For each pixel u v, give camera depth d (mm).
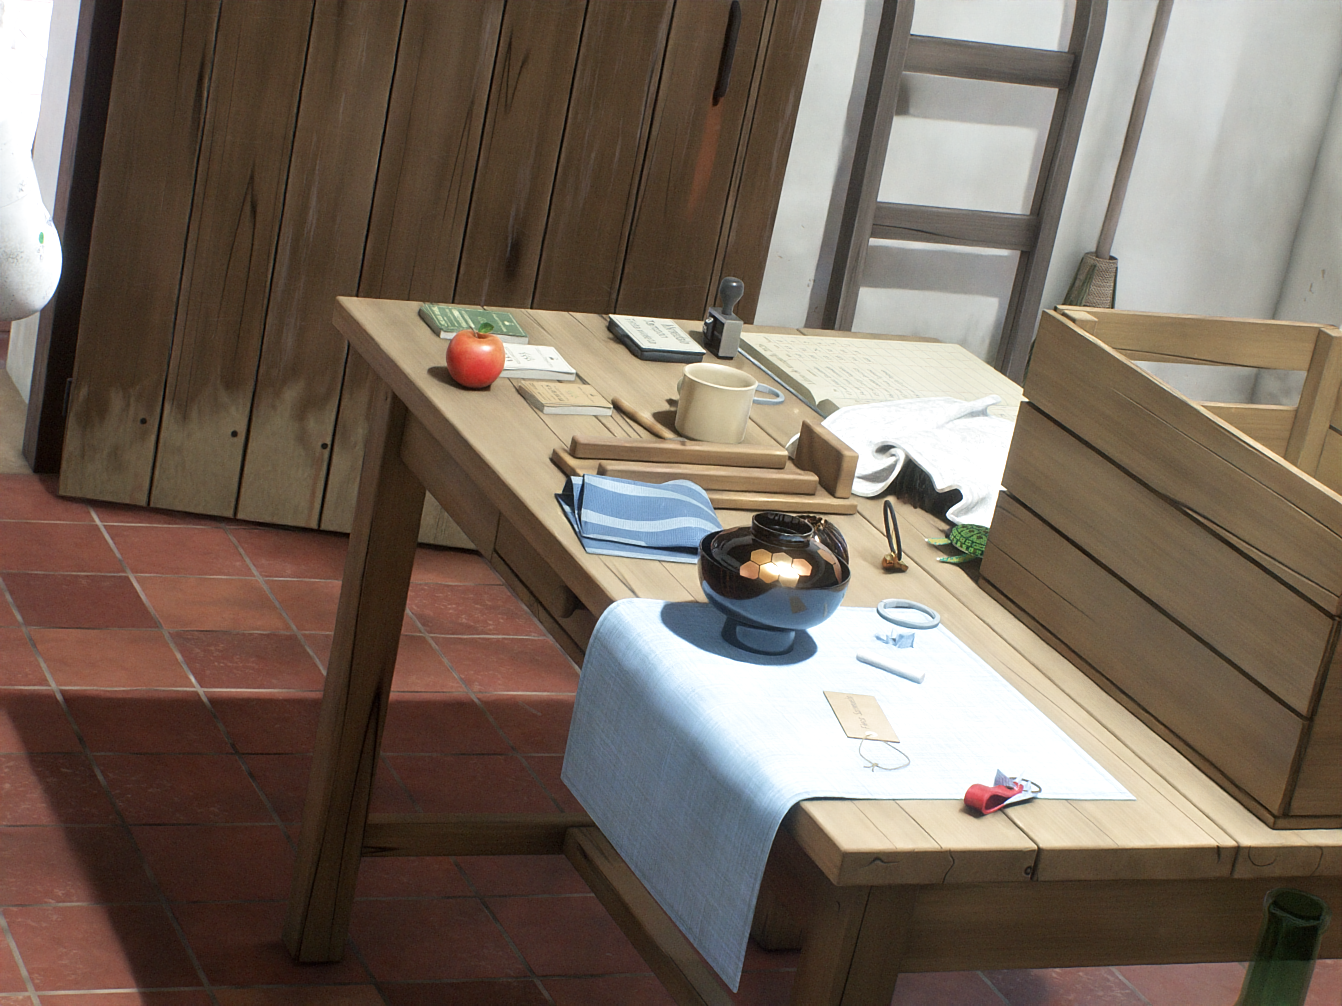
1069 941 2538
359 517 3457
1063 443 2809
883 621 2795
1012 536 2881
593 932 3832
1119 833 2456
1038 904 2510
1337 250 5596
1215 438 2604
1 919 3575
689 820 2521
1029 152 5419
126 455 4809
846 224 5118
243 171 4674
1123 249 5575
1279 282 5740
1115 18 5382
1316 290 5647
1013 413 3429
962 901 2477
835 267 5149
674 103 4731
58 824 3822
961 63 5080
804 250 5319
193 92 4620
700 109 4740
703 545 2678
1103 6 5140
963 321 5501
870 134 5050
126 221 4677
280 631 4524
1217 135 5559
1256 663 2545
